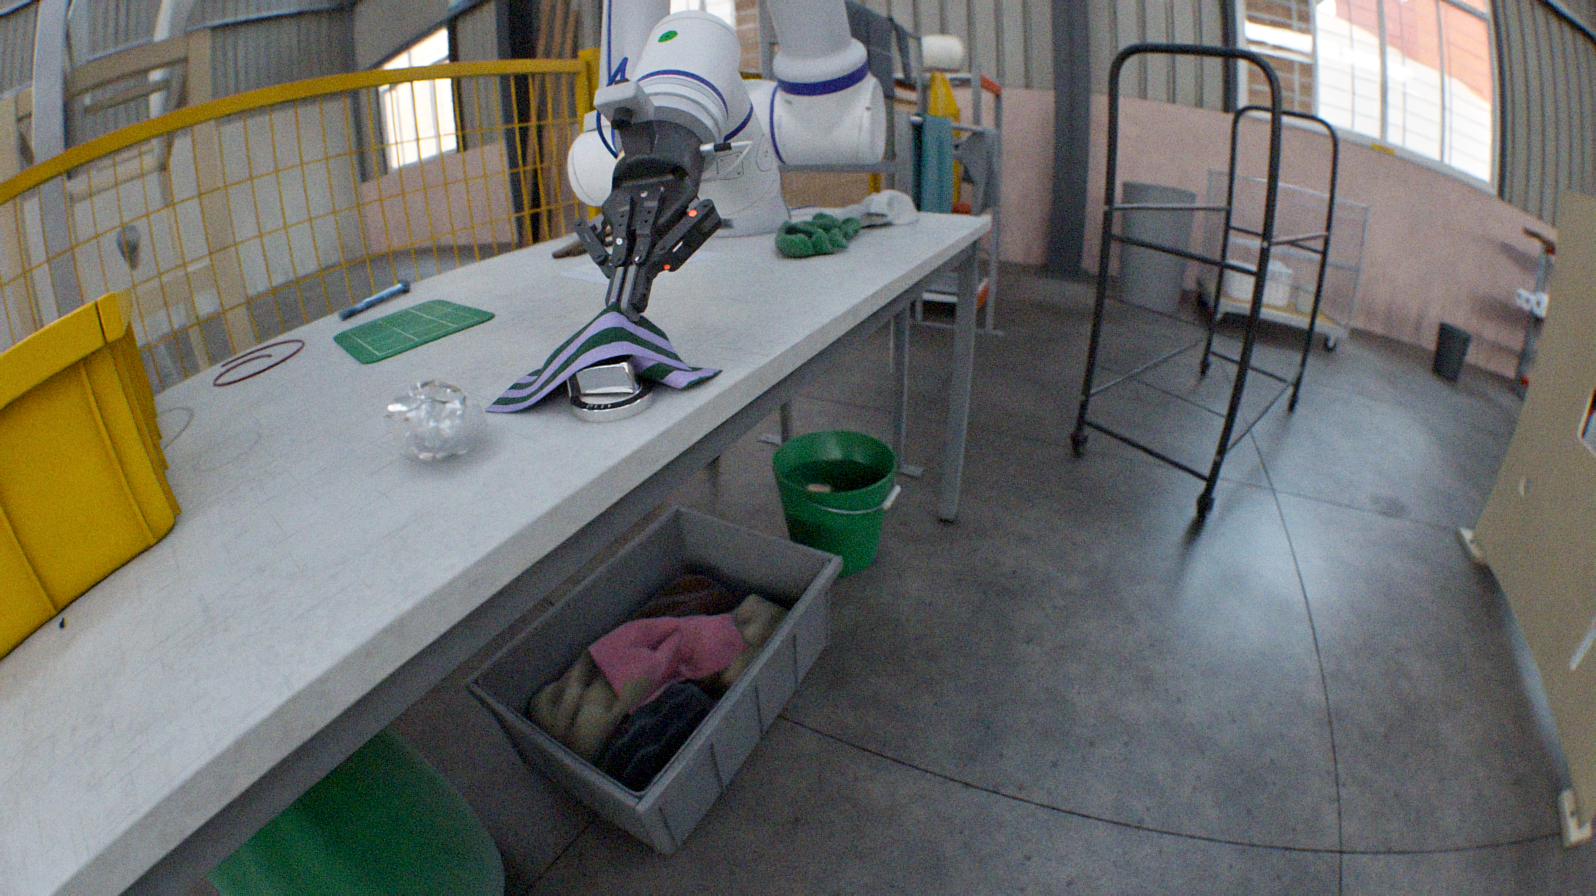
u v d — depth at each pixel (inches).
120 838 3.09
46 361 5.92
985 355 102.79
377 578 9.36
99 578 7.81
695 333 21.08
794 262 31.49
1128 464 67.47
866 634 47.19
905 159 54.00
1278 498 57.02
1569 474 20.29
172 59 32.99
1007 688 40.55
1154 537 54.34
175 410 18.79
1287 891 19.45
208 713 5.81
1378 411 74.63
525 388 17.05
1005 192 167.80
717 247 37.15
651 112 16.32
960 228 41.73
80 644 5.93
